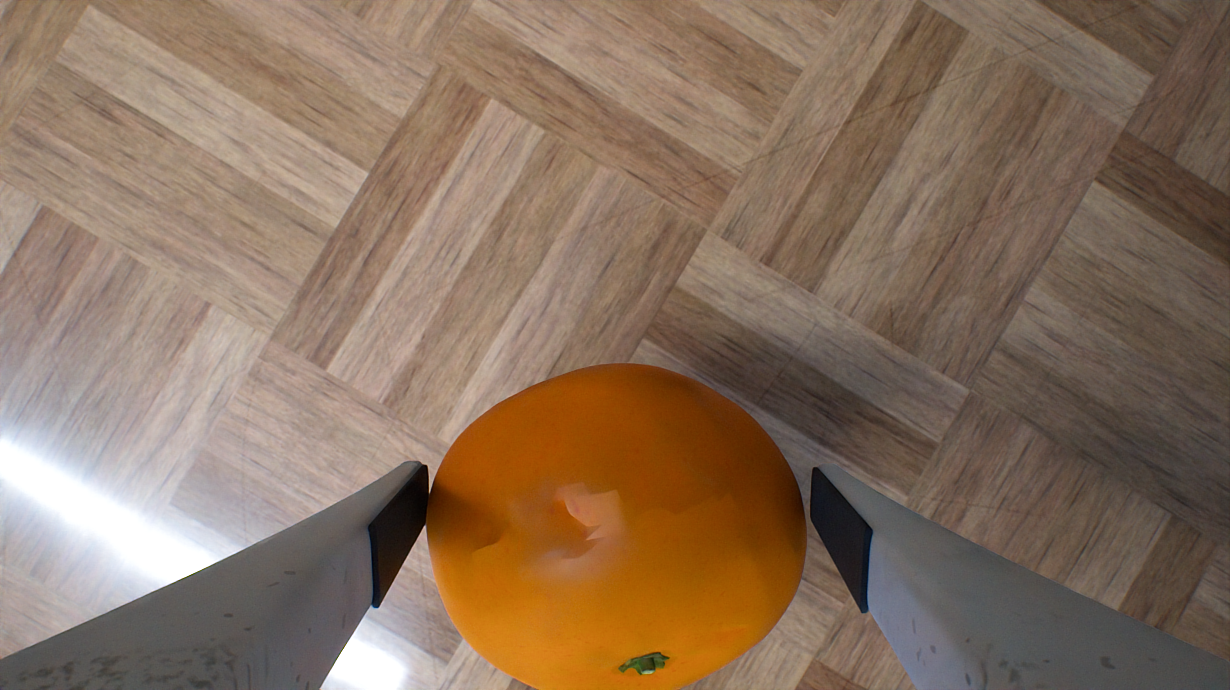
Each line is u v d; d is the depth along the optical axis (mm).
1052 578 207
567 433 128
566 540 123
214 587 95
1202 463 208
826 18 203
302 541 110
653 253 201
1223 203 208
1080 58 206
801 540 143
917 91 204
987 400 206
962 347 205
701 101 202
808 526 204
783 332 203
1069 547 207
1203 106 208
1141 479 208
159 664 77
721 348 202
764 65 202
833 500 135
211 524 197
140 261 196
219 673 78
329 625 102
